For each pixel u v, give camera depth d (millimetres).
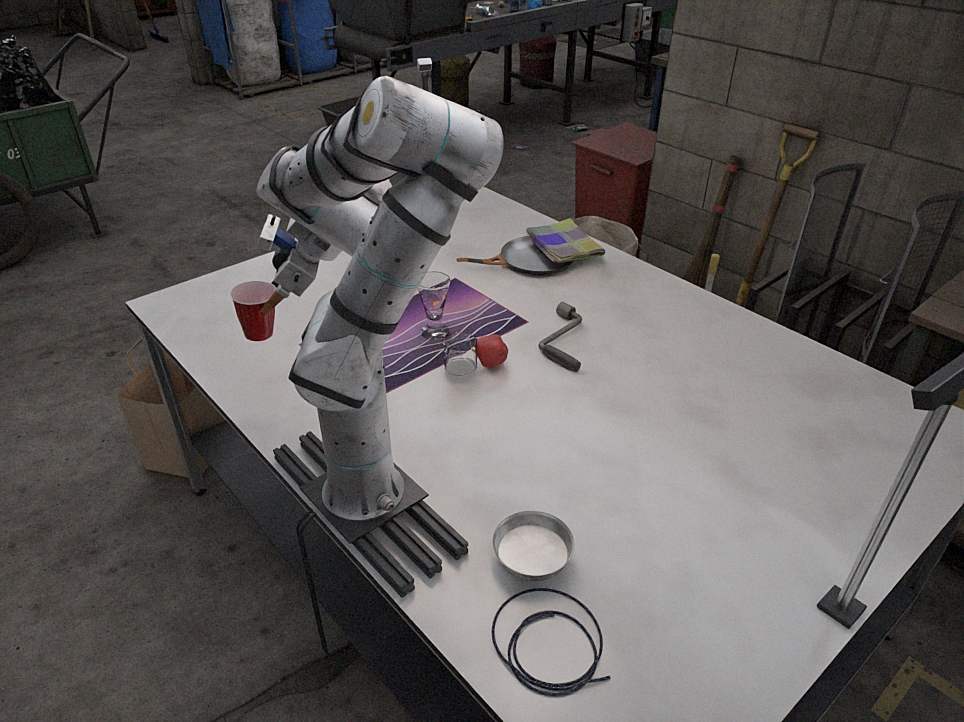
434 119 906
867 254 2583
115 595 2189
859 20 2304
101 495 2511
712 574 1328
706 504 1463
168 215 4276
